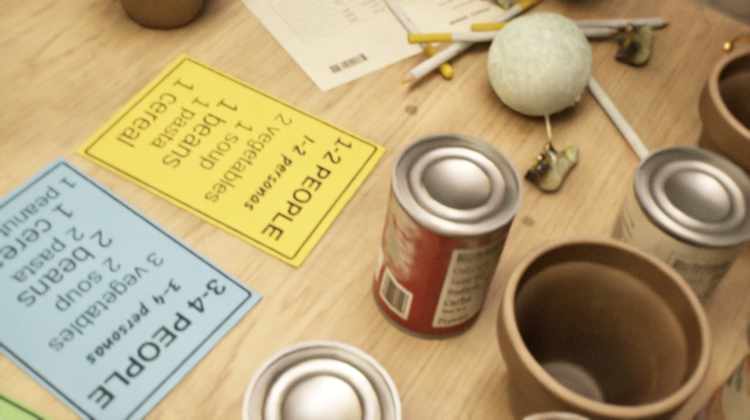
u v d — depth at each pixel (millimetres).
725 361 571
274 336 551
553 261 502
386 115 687
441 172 507
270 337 550
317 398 487
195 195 614
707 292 532
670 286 490
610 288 513
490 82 723
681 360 476
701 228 499
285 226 604
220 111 669
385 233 537
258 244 592
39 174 613
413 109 694
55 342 531
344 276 585
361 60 724
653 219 496
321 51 726
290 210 614
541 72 644
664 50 772
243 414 473
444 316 540
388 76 716
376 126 678
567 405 433
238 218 605
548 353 547
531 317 516
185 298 560
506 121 695
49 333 535
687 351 475
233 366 535
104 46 706
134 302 554
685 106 727
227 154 642
